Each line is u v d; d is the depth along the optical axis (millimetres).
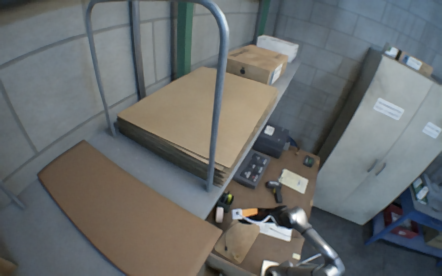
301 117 2049
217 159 337
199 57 763
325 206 1969
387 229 1448
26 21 190
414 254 1538
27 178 283
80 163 328
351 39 1391
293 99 1981
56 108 317
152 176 348
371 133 1316
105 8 325
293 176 1347
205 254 247
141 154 386
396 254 1578
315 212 2048
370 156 1415
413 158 1210
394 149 1271
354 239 1775
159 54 551
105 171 328
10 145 235
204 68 661
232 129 408
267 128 1485
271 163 1426
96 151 361
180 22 503
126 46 428
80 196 276
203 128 398
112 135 416
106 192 294
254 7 1046
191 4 478
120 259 216
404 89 1024
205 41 751
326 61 1608
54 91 300
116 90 458
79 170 315
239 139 386
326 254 465
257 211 748
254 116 457
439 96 891
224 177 334
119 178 322
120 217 265
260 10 1154
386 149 1310
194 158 344
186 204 314
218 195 340
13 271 143
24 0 168
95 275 193
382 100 1149
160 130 377
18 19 175
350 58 1483
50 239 209
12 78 207
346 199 1778
